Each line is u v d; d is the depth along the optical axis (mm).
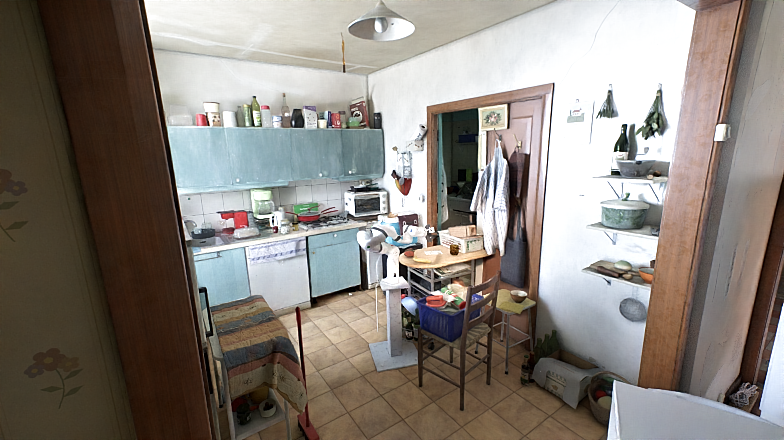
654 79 1895
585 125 2214
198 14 2336
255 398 1963
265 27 2594
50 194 319
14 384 327
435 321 2224
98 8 307
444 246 3201
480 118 2904
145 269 357
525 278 2799
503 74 2669
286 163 3544
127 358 362
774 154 1855
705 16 1381
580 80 2209
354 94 4229
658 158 1928
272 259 3351
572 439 1984
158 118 346
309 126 3648
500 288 3042
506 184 2757
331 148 3800
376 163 4167
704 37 1391
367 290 4116
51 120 311
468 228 3005
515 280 2764
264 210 3751
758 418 1079
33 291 323
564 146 2352
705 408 1112
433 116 3398
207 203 3494
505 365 2548
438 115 3454
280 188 3890
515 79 2589
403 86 3722
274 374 1709
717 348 1870
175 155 2989
